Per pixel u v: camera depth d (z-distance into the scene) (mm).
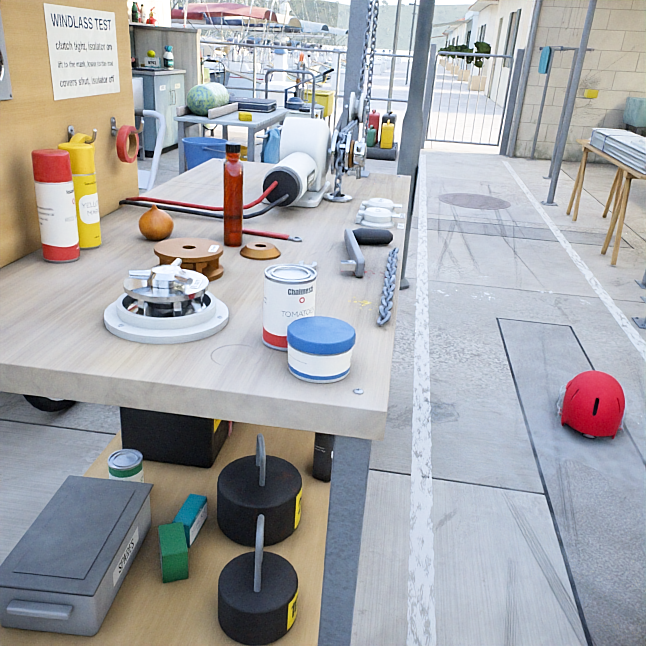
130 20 7246
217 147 3868
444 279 3824
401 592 1598
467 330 3136
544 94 8179
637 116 7722
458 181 6796
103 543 1235
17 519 1753
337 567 927
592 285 3884
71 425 2176
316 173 1826
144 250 1331
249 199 1820
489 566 1699
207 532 1435
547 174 7533
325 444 1578
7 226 1182
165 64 7228
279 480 1419
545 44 8126
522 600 1602
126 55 1577
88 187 1266
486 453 2176
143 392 840
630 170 4077
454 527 1827
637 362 2921
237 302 1100
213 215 1576
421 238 4635
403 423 2316
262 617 1145
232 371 870
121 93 1572
